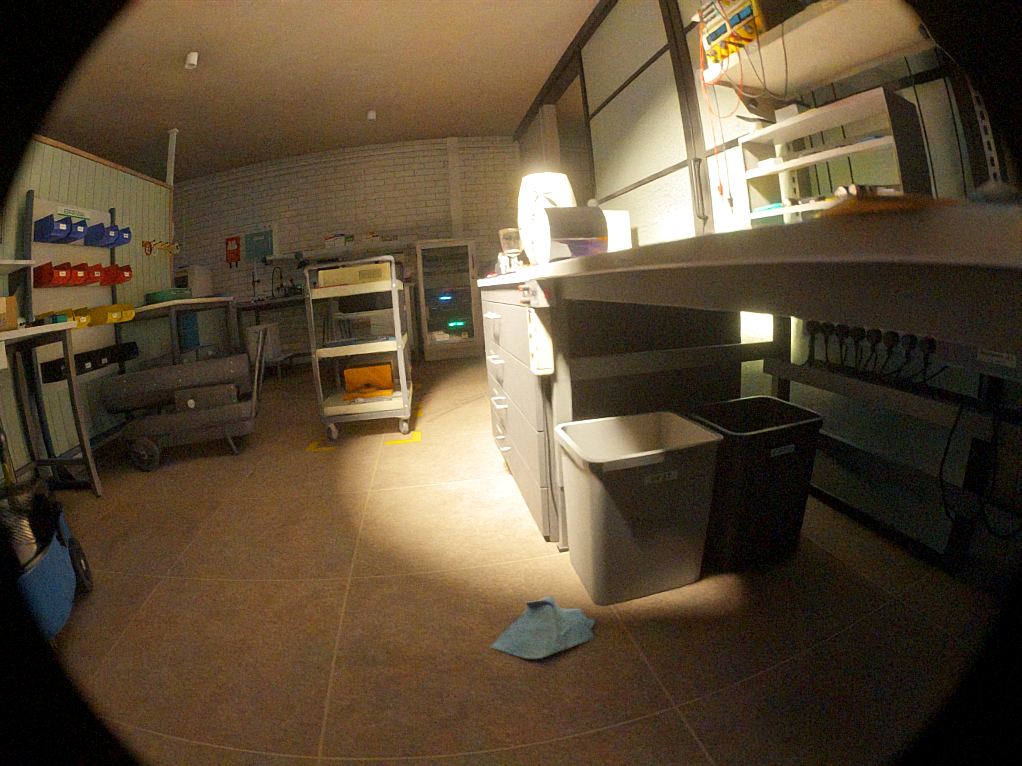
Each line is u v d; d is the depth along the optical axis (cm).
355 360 288.3
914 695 47.0
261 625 89.5
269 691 68.9
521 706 69.8
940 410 60.4
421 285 475.9
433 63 303.0
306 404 325.3
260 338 210.3
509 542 130.4
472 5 224.2
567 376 114.9
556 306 111.6
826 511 121.4
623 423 116.5
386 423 263.7
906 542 89.1
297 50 240.1
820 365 117.4
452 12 230.4
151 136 291.8
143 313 235.2
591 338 120.3
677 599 96.3
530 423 130.6
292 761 52.7
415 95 362.6
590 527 95.2
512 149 509.7
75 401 142.0
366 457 208.3
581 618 91.4
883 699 49.9
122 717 48.9
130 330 254.9
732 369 129.7
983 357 57.8
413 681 76.5
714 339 127.0
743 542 101.9
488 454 204.7
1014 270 13.7
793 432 96.8
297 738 58.3
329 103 345.3
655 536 95.9
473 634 91.2
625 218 230.4
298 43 231.1
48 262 139.5
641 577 97.7
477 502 158.0
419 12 225.0
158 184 280.9
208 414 204.2
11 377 129.3
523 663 81.5
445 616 97.7
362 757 56.4
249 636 84.8
